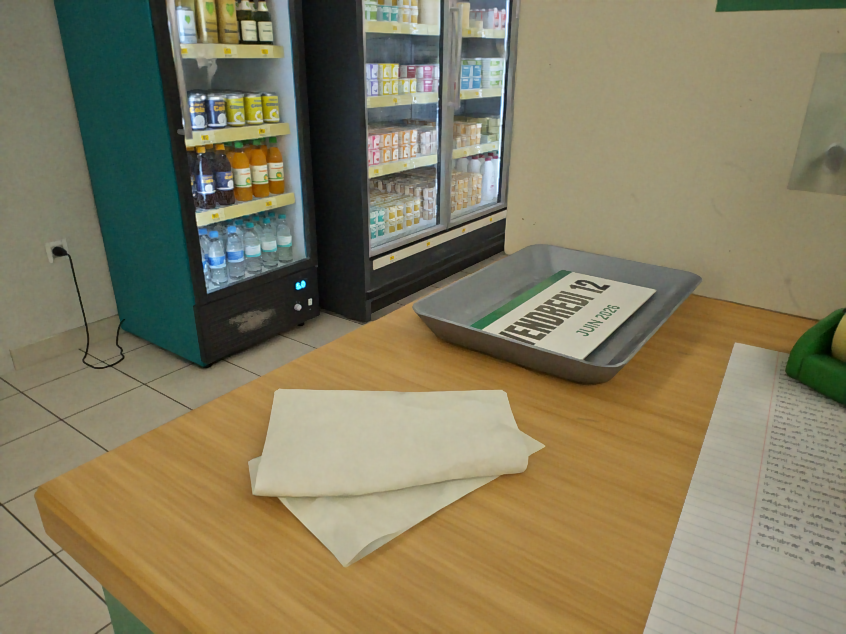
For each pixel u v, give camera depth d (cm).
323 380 44.6
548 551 29.4
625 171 61.1
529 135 66.0
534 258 65.8
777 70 51.0
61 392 220.8
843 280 53.0
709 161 56.3
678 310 57.4
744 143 54.2
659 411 41.1
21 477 176.8
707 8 52.6
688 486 33.9
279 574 28.0
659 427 39.3
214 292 224.1
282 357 247.6
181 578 27.7
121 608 37.4
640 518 31.6
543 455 36.5
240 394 42.7
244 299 237.5
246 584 27.5
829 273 53.5
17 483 174.3
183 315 229.3
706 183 57.1
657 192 59.9
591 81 60.3
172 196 208.3
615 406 41.6
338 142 252.1
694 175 57.4
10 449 189.1
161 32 185.1
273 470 31.2
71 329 249.3
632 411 41.0
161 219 217.1
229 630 25.3
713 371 46.3
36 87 218.7
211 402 41.7
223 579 27.7
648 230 61.6
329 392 37.1
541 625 25.6
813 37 48.9
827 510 32.2
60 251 234.0
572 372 42.9
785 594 27.2
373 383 44.2
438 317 47.8
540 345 47.9
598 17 58.0
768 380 45.1
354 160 250.1
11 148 217.0
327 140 255.4
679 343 50.8
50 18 217.0
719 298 59.6
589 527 30.9
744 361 47.8
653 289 59.6
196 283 217.2
